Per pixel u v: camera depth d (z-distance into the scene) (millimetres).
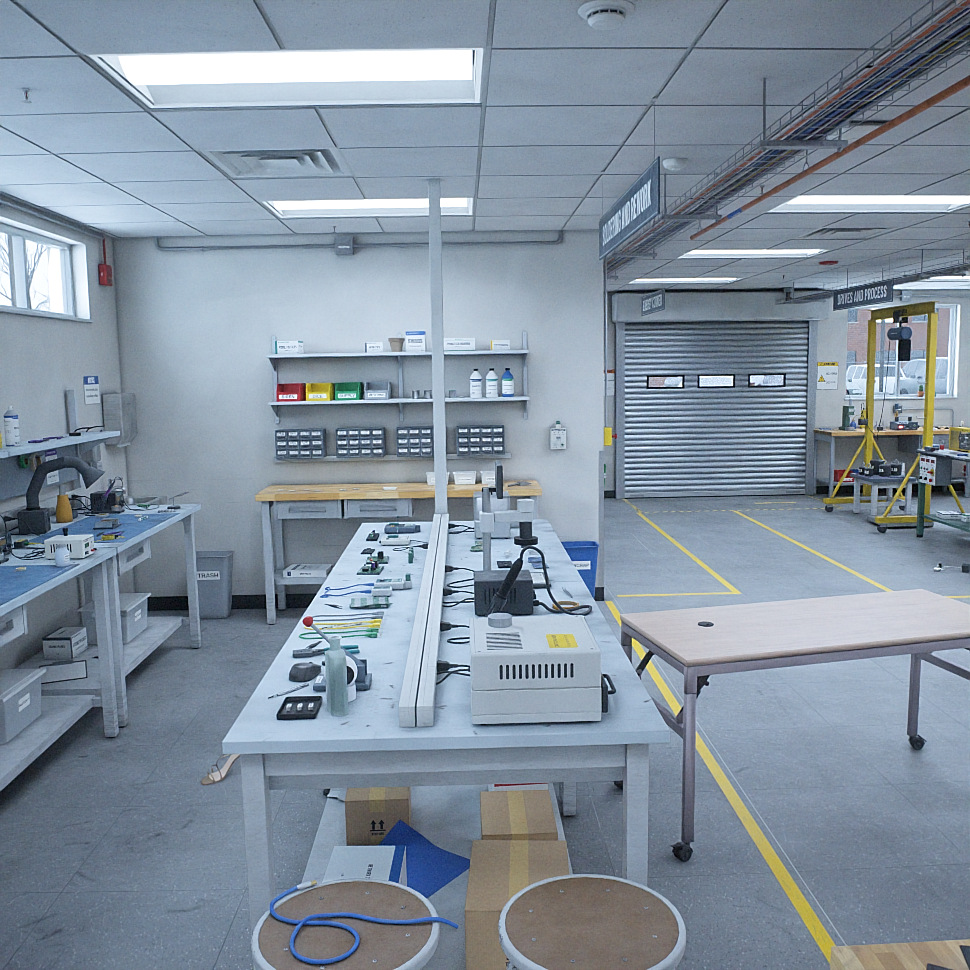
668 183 4802
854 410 11595
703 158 4229
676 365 11805
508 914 1751
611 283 10503
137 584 6648
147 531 4714
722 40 2685
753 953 2645
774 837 3305
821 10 2456
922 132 3785
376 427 6510
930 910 2828
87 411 5864
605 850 3243
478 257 6423
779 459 11994
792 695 4737
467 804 3184
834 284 10976
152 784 3820
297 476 6581
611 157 4218
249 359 6467
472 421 6566
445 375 6520
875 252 7861
